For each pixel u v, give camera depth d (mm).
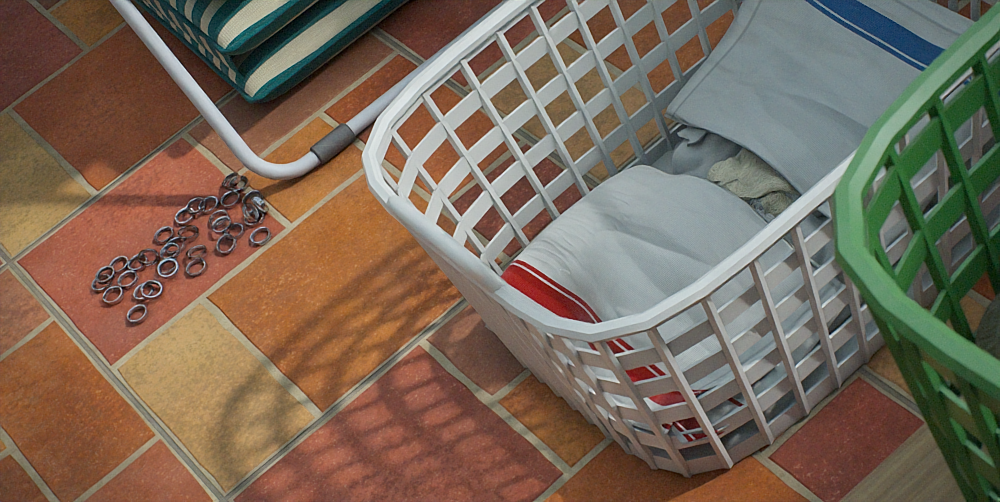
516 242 1727
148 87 2053
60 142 2037
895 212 1414
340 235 1805
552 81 1619
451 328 1682
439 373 1651
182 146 1968
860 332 1478
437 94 1897
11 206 1990
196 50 2008
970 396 758
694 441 1439
